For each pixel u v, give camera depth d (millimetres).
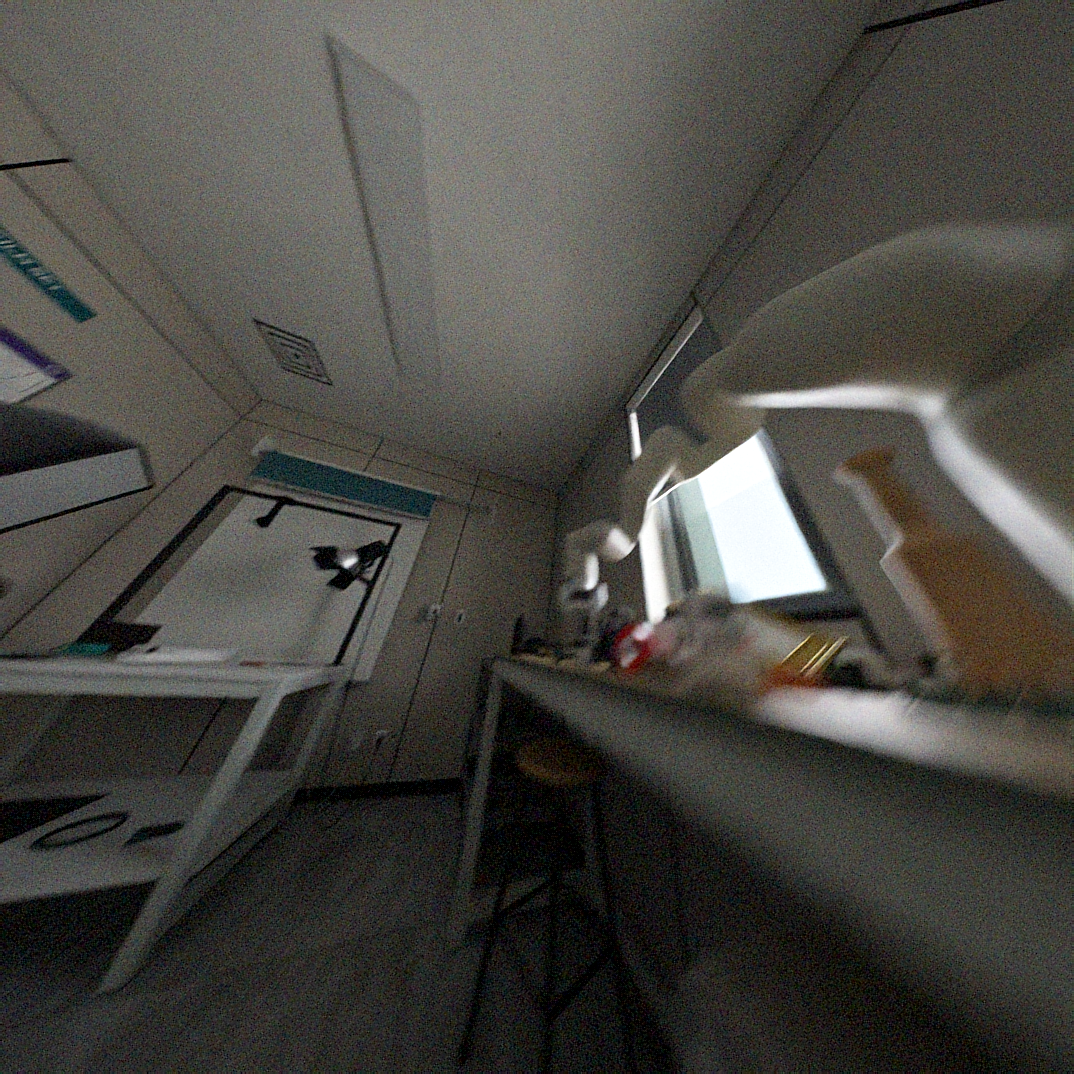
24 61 909
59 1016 563
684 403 449
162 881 684
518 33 801
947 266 132
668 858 737
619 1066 564
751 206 1037
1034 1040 188
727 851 605
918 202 549
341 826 1197
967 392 166
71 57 895
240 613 1499
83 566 1396
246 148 1036
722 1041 175
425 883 951
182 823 834
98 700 1234
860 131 698
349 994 639
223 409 1896
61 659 838
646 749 234
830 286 175
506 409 2056
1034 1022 75
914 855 99
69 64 907
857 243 642
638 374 1688
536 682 571
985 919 84
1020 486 133
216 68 891
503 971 712
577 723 361
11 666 733
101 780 1041
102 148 1065
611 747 280
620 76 847
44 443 794
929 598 227
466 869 828
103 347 1296
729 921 571
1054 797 74
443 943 766
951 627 212
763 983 207
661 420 1424
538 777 674
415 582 2011
